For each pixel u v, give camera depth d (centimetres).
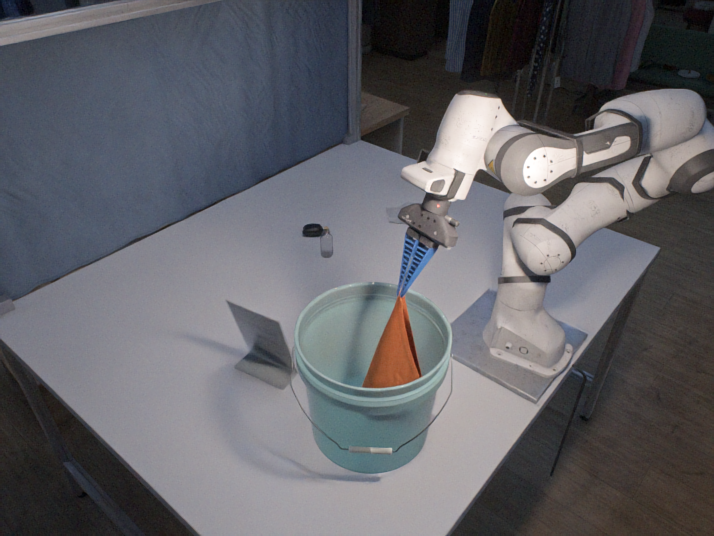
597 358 264.2
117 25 154.4
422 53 620.3
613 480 214.4
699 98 101.8
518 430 128.4
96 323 154.8
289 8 196.8
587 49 368.4
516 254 134.3
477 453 123.5
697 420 237.0
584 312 160.5
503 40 370.1
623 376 255.6
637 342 272.9
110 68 157.7
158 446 124.1
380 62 603.9
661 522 201.7
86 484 186.7
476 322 154.1
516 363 141.1
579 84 555.7
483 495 208.8
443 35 678.2
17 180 150.5
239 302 162.3
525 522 200.8
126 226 182.4
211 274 172.4
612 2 343.7
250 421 129.5
